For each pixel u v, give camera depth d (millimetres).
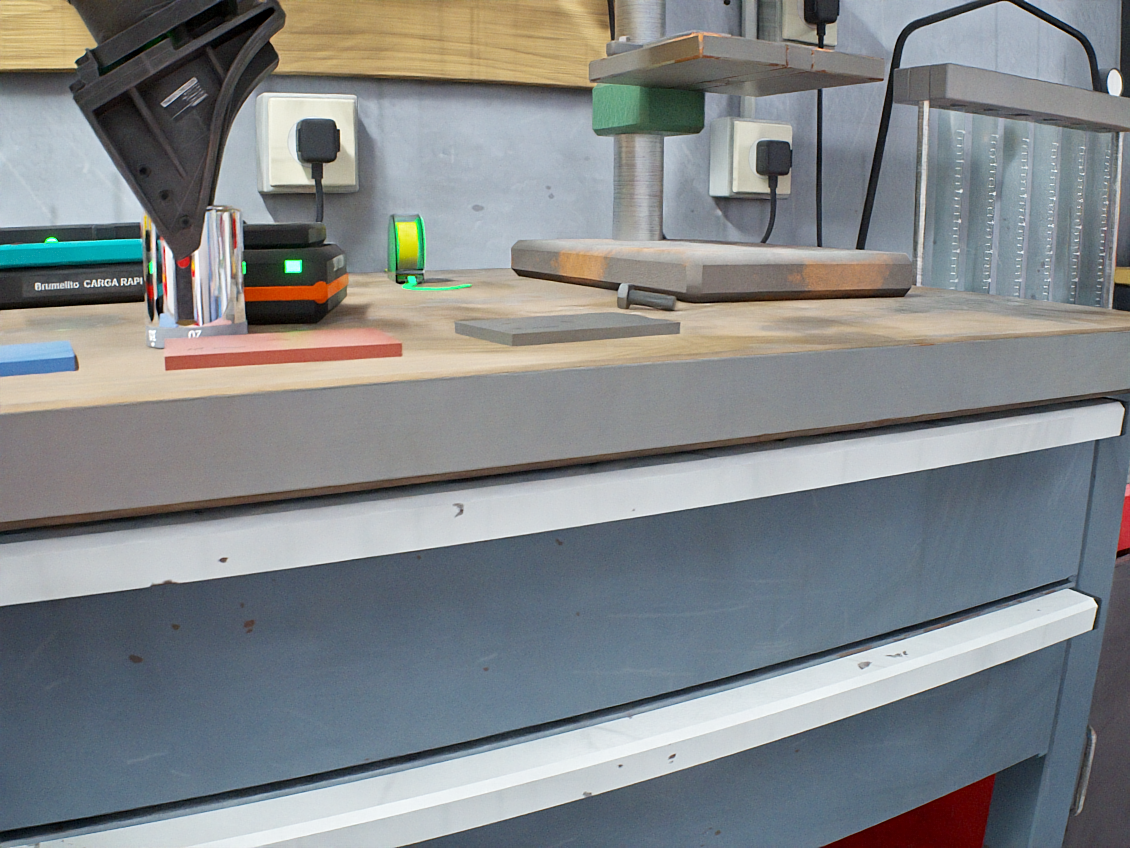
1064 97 1178
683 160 1165
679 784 522
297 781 426
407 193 1019
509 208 1075
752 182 1156
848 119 1270
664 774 516
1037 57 1423
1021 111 1160
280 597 401
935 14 1188
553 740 473
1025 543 626
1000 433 551
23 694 357
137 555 345
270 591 398
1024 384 545
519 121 1061
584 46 1055
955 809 1036
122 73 395
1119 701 996
